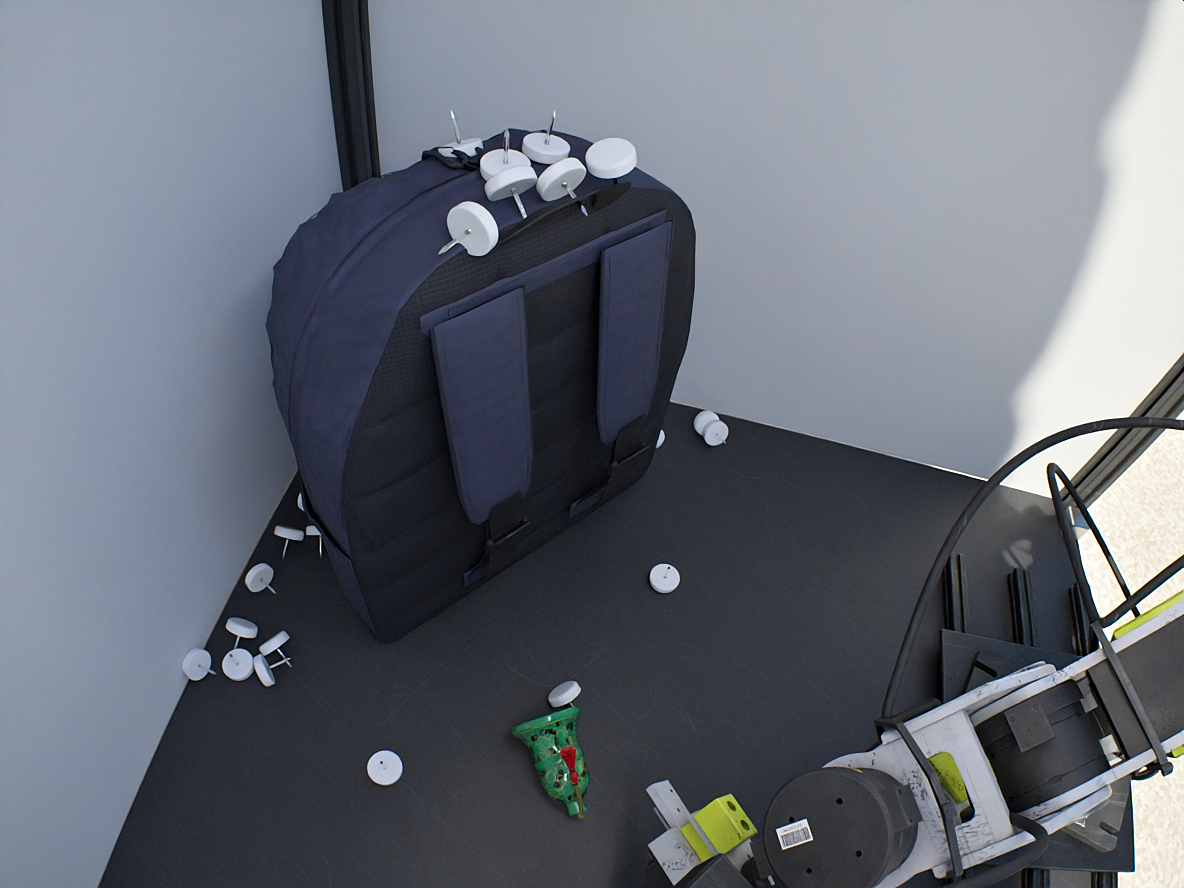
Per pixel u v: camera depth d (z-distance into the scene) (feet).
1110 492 7.406
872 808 0.908
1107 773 0.924
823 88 1.739
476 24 1.811
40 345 1.144
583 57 1.830
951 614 2.258
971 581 2.407
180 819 1.694
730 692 2.100
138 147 1.259
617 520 2.440
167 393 1.597
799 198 2.011
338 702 1.967
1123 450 2.269
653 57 1.788
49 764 1.329
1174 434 8.172
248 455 2.072
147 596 1.671
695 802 1.889
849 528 2.504
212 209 1.582
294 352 1.389
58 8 0.921
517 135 1.523
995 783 0.946
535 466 1.900
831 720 2.063
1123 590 1.641
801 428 2.743
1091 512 7.192
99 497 1.416
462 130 2.086
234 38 1.438
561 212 1.320
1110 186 1.684
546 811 1.842
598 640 2.170
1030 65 1.520
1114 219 1.753
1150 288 1.872
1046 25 1.428
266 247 1.880
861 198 1.957
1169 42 1.329
